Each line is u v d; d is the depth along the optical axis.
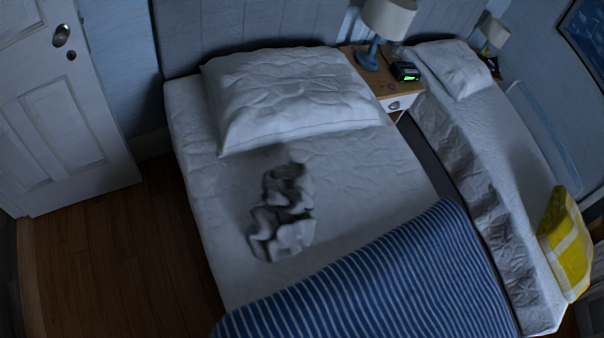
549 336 1.437
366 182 0.984
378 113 1.157
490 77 1.498
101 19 0.739
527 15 1.552
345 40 1.470
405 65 1.355
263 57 1.003
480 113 1.398
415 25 1.434
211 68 0.994
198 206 0.824
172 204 1.409
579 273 0.828
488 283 0.827
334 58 1.103
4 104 0.589
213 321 1.197
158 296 1.189
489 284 0.825
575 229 0.879
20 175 0.881
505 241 1.160
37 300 0.974
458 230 0.908
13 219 1.103
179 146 0.905
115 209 1.321
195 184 0.850
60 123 0.837
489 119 1.399
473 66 1.405
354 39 1.491
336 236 0.869
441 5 1.342
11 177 0.853
